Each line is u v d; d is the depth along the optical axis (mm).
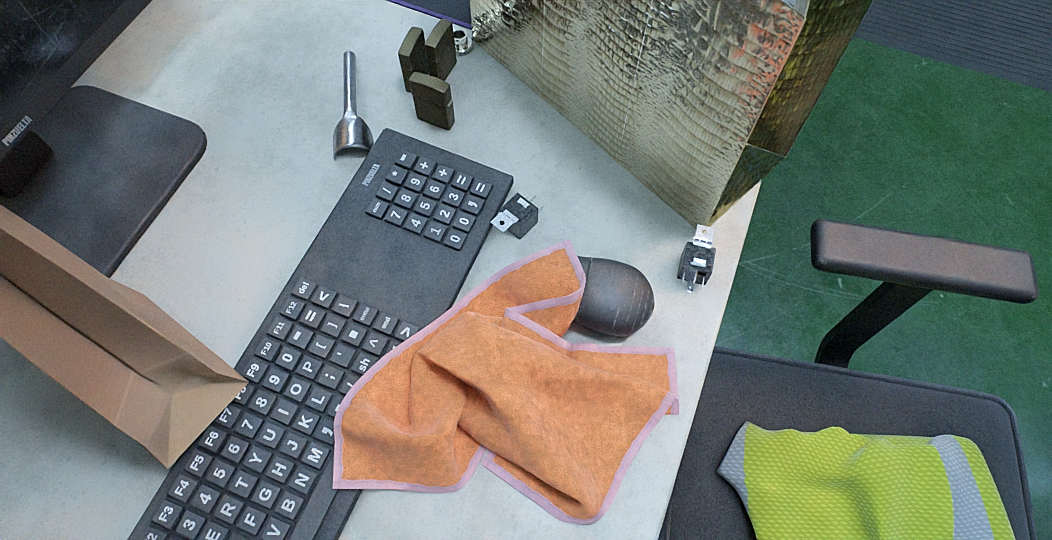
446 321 554
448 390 517
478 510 496
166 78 683
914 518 738
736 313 1388
